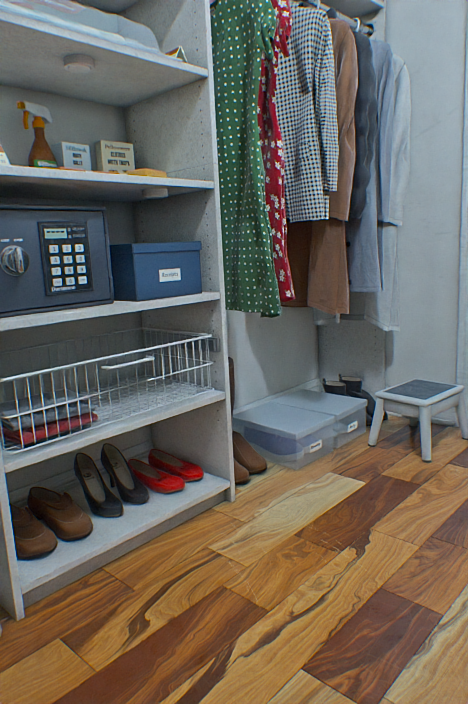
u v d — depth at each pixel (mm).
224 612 1196
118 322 1809
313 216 1755
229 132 1600
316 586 1270
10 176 1121
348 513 1605
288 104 1777
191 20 1483
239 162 1613
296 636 1111
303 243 2019
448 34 2068
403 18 2174
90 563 1369
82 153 1560
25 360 1579
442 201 2191
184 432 1817
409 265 2334
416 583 1262
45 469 1659
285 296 1665
